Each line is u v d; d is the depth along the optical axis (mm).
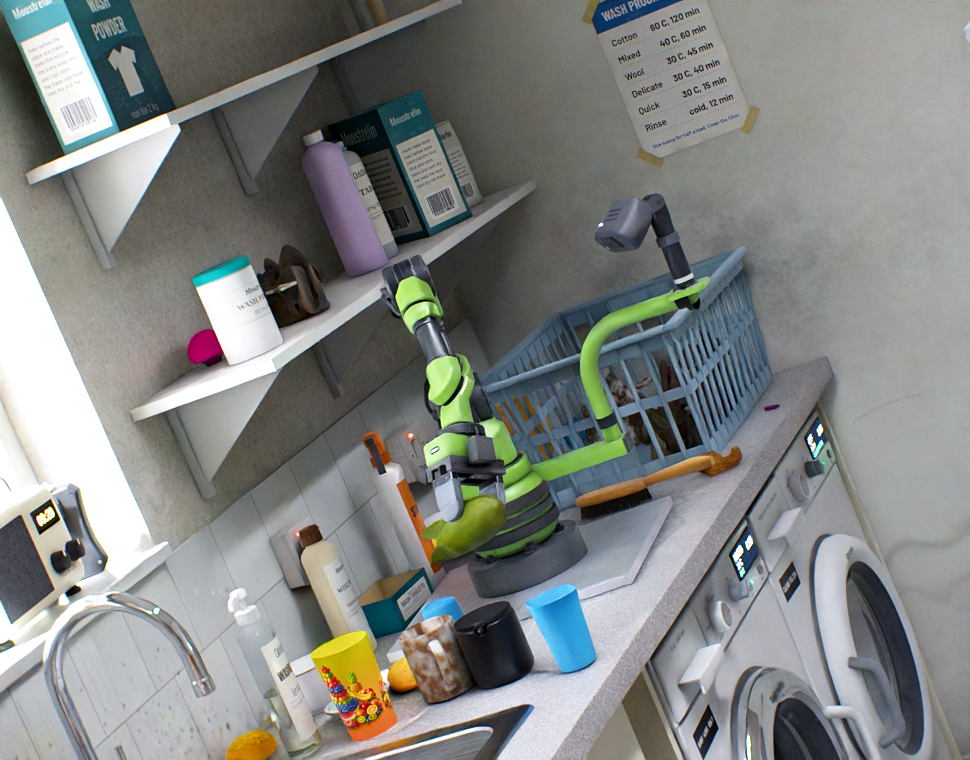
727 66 4355
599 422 3621
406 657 3269
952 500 4452
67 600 3262
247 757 3319
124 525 3420
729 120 4382
